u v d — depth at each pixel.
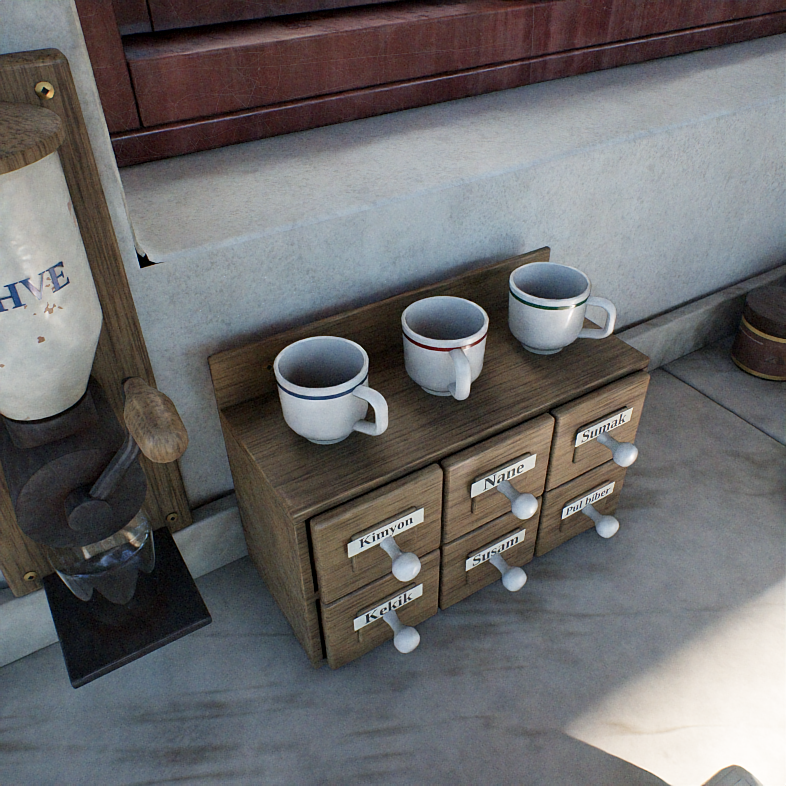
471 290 0.574
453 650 0.534
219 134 0.606
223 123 0.603
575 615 0.557
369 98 0.663
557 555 0.603
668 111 0.691
